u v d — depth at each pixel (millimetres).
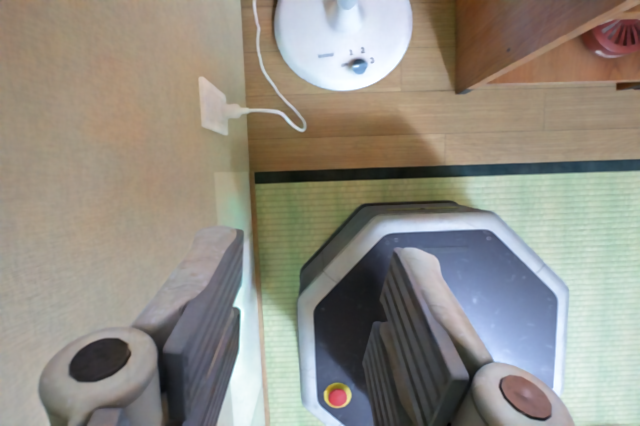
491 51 607
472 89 720
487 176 798
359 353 567
